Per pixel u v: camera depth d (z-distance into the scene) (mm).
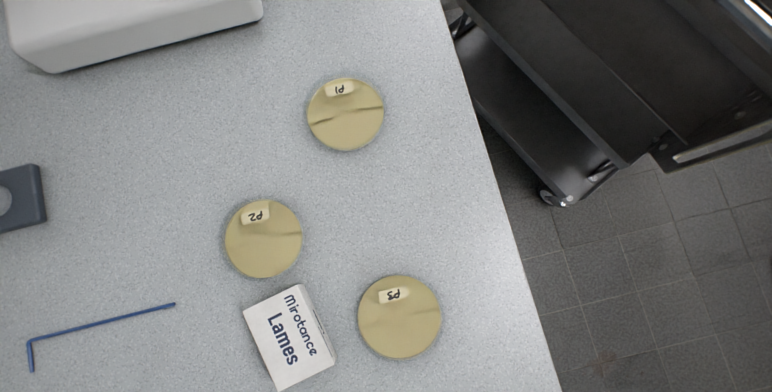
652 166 1268
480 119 1316
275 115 402
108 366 378
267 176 394
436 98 396
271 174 394
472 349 364
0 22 432
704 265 1221
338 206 387
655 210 1250
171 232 392
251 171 396
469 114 392
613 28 803
